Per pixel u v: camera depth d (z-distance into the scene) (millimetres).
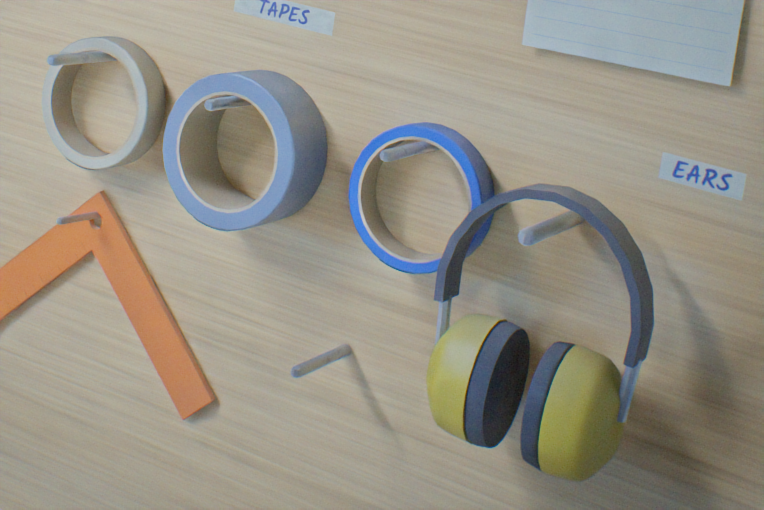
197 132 1071
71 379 1181
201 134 1076
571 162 972
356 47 1040
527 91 982
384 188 1038
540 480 1000
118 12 1134
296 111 1029
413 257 1003
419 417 1039
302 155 1021
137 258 1135
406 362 1040
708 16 918
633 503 971
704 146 930
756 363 927
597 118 961
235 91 1031
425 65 1015
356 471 1066
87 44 1118
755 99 914
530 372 997
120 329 1155
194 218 1115
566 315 982
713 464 945
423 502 1043
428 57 1014
